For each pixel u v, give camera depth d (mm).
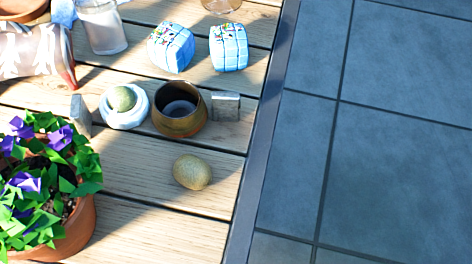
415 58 1630
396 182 1378
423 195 1360
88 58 660
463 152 1440
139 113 595
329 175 1380
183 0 727
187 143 605
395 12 1742
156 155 585
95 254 519
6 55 545
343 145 1435
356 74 1582
